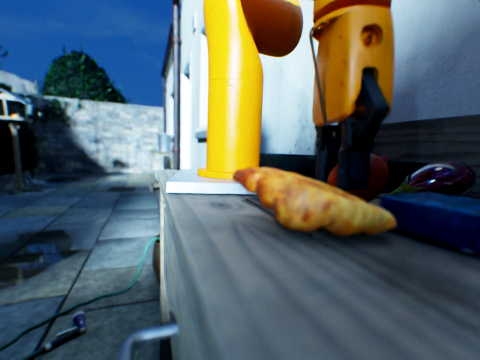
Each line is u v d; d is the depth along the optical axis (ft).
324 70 0.937
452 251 0.647
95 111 24.022
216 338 0.321
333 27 0.870
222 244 0.614
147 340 0.668
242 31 1.292
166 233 1.116
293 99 3.455
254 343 0.310
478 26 1.573
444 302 0.423
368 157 0.888
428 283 0.480
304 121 3.217
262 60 4.370
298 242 0.649
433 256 0.608
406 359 0.301
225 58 1.323
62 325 4.452
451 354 0.314
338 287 0.444
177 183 1.197
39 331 4.320
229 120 1.361
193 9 10.570
